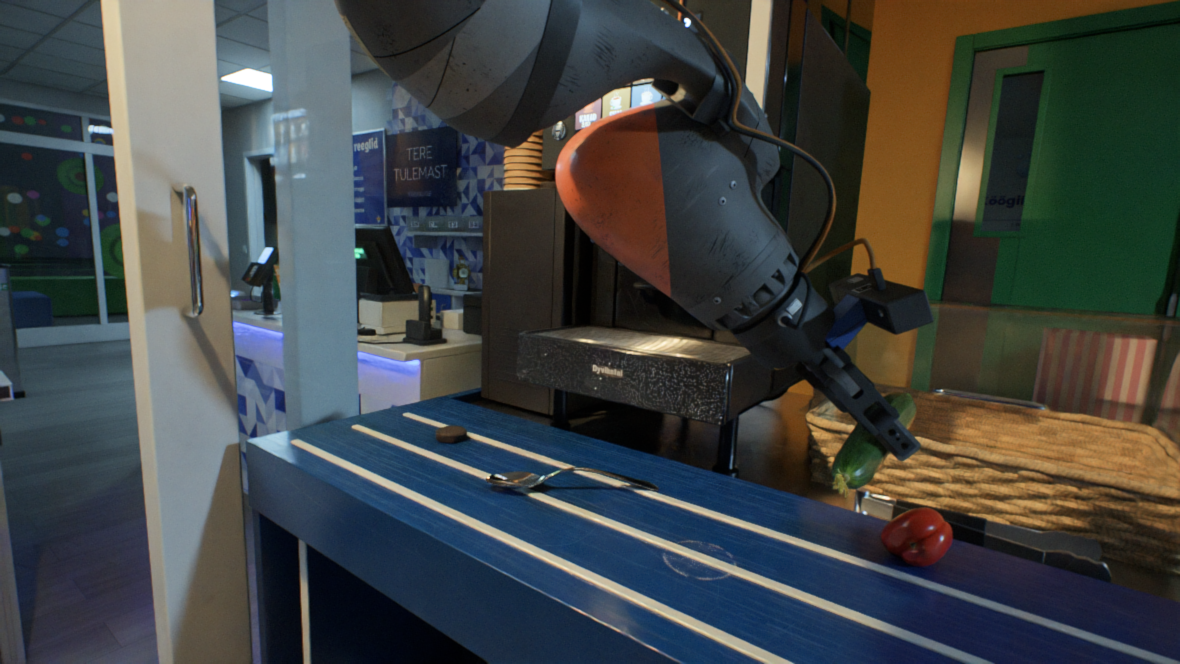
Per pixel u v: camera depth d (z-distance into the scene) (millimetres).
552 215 935
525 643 475
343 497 630
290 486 705
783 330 447
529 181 989
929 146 2416
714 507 624
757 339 459
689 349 769
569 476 694
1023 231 2263
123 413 3767
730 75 372
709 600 454
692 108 408
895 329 416
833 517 611
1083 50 2107
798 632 420
